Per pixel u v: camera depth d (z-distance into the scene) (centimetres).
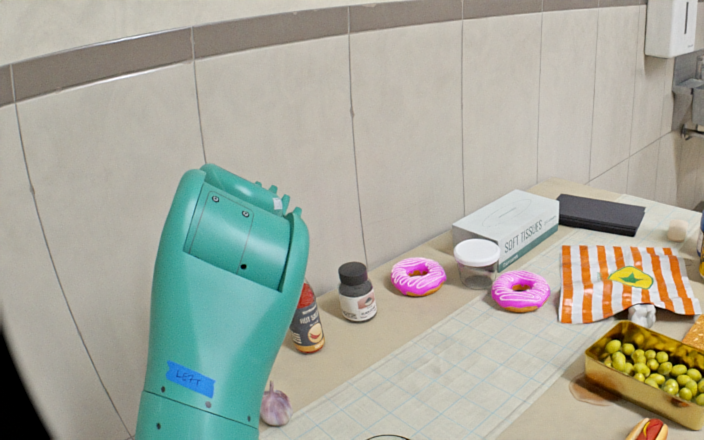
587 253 111.2
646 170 222.0
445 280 97.3
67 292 46.4
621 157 197.8
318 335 73.6
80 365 47.0
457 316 88.4
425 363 75.7
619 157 196.3
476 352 79.6
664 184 244.8
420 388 70.1
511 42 130.0
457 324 86.2
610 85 179.9
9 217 38.1
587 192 144.7
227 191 32.8
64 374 44.1
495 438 62.5
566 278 102.5
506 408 68.2
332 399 64.7
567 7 148.8
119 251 54.9
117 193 54.4
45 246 43.5
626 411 69.0
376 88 96.6
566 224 124.3
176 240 24.2
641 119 207.8
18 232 39.4
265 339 26.2
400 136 104.1
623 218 126.0
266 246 29.0
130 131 55.6
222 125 69.6
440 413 65.8
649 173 225.6
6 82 36.8
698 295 98.6
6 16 35.4
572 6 150.9
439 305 91.3
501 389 71.9
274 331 27.0
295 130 82.2
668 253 113.5
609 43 174.1
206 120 67.0
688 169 273.2
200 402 21.0
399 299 91.6
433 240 114.1
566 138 161.1
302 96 82.4
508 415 66.9
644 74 202.9
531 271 104.7
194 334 22.8
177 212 24.9
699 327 85.3
